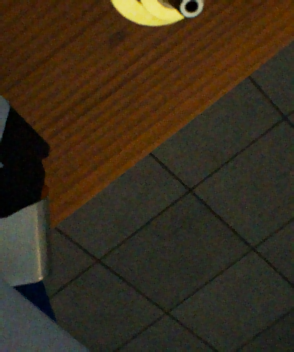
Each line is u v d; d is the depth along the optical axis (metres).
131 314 1.645
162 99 0.338
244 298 1.708
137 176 1.474
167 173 1.488
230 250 1.627
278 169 1.553
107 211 1.496
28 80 0.317
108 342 1.668
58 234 1.494
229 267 1.651
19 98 0.320
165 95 0.337
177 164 1.484
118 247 1.547
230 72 0.340
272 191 1.577
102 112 0.333
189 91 0.339
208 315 1.705
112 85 0.328
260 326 1.765
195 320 1.703
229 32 0.330
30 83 0.318
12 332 0.090
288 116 1.495
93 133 0.337
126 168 0.351
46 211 0.225
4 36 0.305
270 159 1.535
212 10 0.323
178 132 1.448
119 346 1.682
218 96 0.345
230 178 1.533
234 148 1.500
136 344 1.693
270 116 1.484
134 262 1.577
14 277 0.231
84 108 0.330
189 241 1.586
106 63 0.322
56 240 1.499
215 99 0.345
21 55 0.311
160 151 1.459
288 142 1.526
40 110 0.325
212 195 1.543
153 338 1.697
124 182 1.473
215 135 1.473
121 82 0.328
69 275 1.550
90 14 0.310
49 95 0.323
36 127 0.329
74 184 0.348
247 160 1.522
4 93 0.317
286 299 1.743
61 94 0.324
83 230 1.504
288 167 1.557
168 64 0.330
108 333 1.655
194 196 1.532
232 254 1.634
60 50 0.314
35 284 0.638
